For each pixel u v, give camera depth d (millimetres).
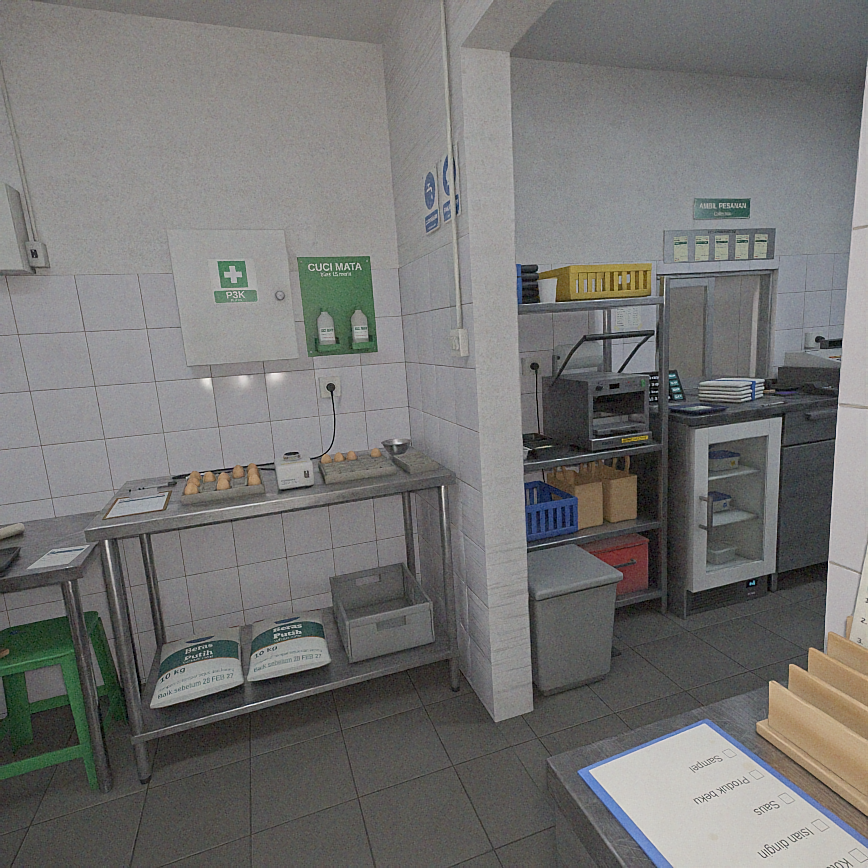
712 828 482
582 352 2516
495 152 1618
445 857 1450
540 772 1696
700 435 2330
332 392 2289
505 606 1863
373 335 2378
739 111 2822
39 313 1988
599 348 2547
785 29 2372
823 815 490
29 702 2167
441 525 1974
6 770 1680
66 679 1712
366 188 2288
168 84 2016
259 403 2272
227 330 2054
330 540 2457
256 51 2090
